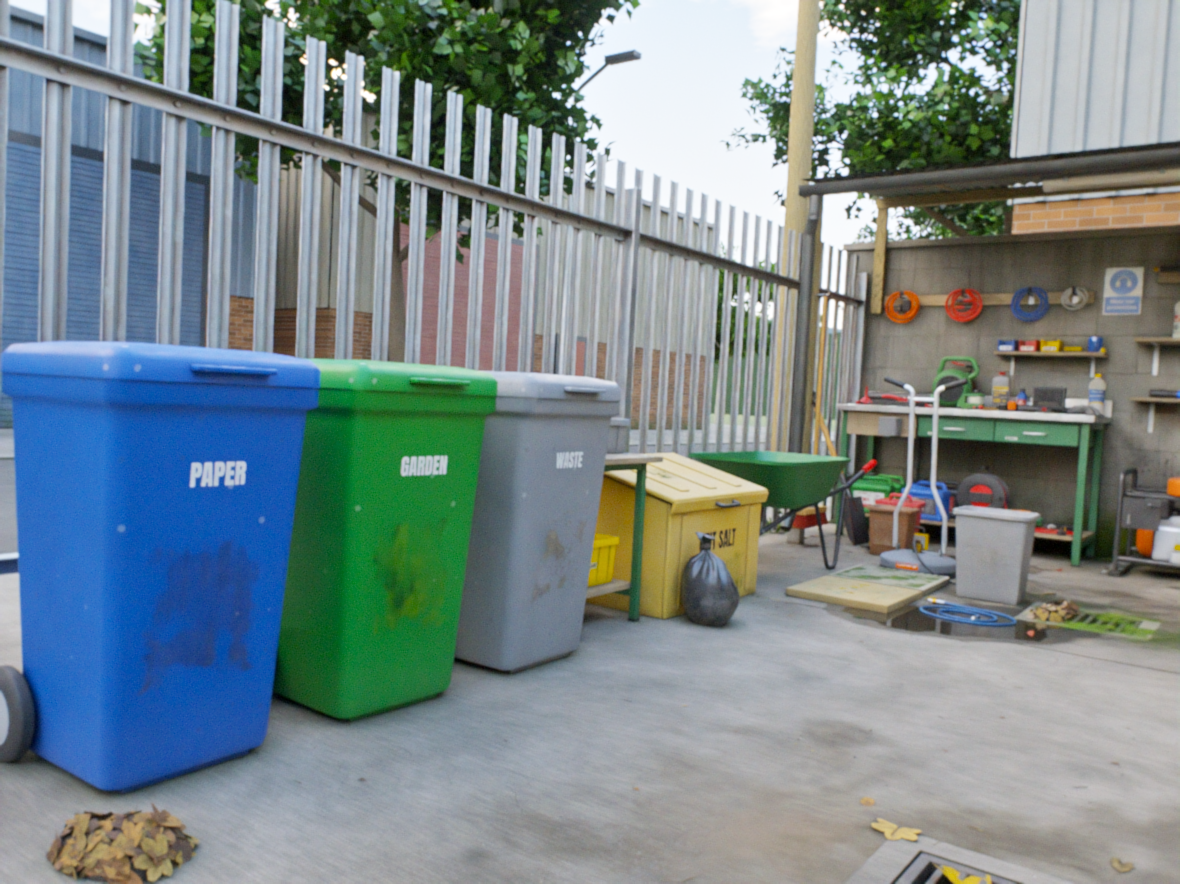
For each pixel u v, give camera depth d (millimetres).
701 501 3692
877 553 5438
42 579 1929
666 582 3577
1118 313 5736
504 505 2720
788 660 3104
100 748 1829
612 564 3530
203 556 1915
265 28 2816
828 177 5542
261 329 2866
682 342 4829
